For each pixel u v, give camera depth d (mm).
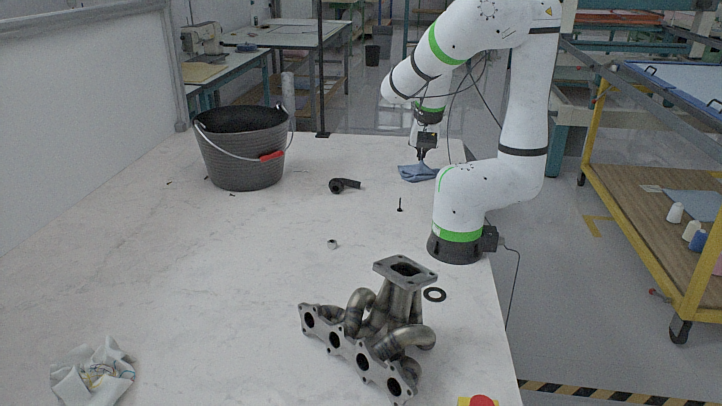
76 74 1521
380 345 908
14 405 859
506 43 1094
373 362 872
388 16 11201
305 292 1155
